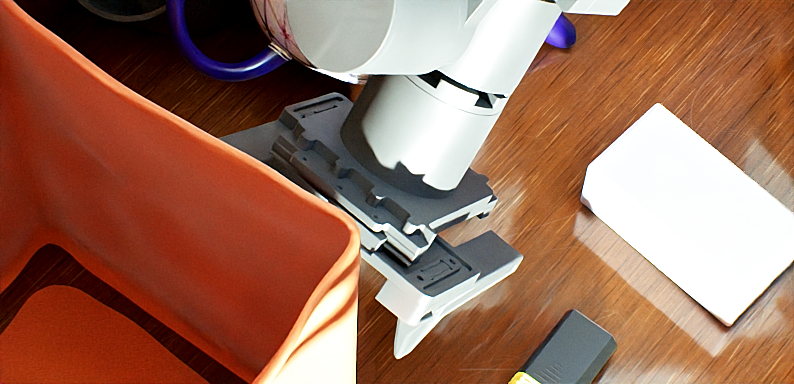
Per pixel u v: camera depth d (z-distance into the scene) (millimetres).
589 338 923
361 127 814
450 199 829
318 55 741
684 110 1014
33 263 948
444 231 970
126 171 816
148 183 816
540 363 914
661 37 1037
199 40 1020
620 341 944
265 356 890
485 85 793
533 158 994
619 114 1011
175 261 873
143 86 1004
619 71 1025
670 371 937
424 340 939
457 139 805
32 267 947
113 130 781
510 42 784
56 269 947
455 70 788
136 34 1020
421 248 791
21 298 938
